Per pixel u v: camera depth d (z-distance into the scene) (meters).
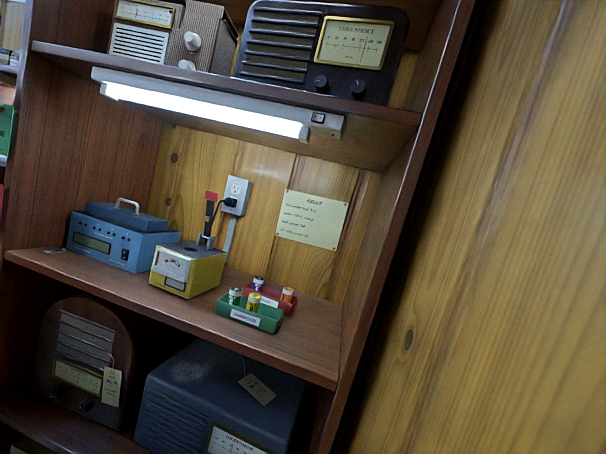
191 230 0.799
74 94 0.523
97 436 0.526
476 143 0.263
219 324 0.432
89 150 0.582
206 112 0.406
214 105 0.392
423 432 0.203
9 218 0.478
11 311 0.524
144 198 0.776
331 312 0.623
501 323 0.152
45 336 0.549
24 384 0.590
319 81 0.394
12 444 0.565
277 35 0.422
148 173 0.764
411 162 0.325
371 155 0.512
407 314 0.319
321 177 0.705
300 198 0.719
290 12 0.413
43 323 0.547
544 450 0.106
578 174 0.129
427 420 0.202
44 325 0.547
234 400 0.503
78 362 0.539
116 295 0.439
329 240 0.710
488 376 0.150
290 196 0.724
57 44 0.474
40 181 0.509
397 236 0.334
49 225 0.547
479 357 0.163
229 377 0.560
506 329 0.147
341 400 0.365
